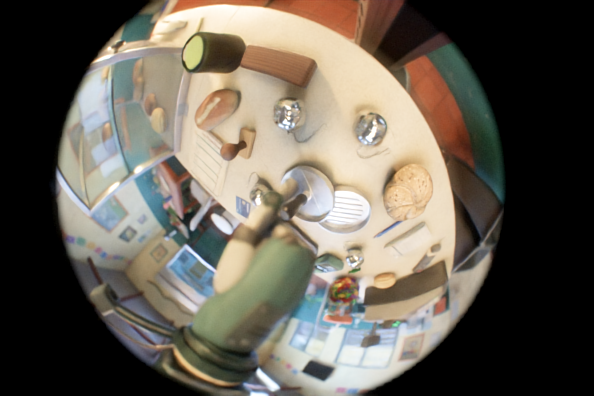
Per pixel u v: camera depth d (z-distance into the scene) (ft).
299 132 0.690
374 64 0.333
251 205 1.221
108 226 2.290
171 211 5.809
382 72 0.338
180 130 1.064
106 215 2.122
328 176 0.760
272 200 0.327
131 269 4.356
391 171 0.570
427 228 0.552
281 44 0.431
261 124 0.750
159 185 4.754
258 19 0.341
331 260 1.090
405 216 0.513
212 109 0.631
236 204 1.312
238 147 0.725
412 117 0.376
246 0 0.868
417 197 0.413
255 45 0.389
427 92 1.325
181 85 0.680
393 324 0.560
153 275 5.542
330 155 0.688
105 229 2.059
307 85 0.511
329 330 2.306
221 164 1.048
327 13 1.210
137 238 5.049
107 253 2.109
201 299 6.686
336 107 0.540
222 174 1.107
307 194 0.785
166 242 7.872
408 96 0.333
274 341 6.366
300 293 0.224
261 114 0.713
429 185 0.375
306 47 0.408
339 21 1.292
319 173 0.684
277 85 0.582
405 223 0.662
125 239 3.773
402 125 0.426
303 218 0.886
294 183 0.362
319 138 0.664
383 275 1.001
